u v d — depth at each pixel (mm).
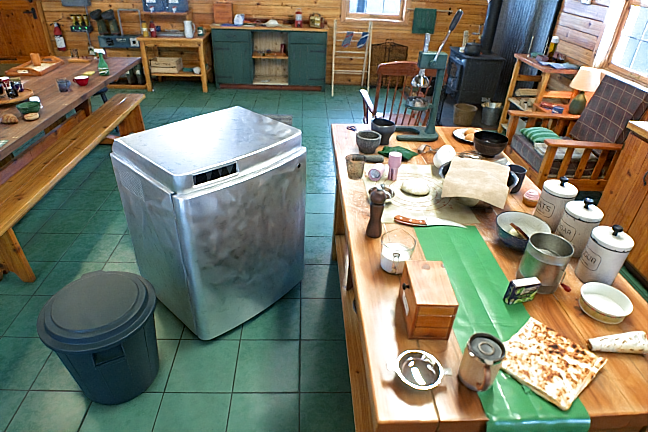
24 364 1980
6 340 2095
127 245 2813
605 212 2916
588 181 3270
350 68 6281
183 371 1997
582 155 3160
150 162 1733
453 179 1582
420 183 1715
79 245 2791
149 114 4994
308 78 5910
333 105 5528
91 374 1667
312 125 4867
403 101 5807
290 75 5899
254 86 6000
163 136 1950
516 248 1371
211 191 1721
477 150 2058
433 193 1727
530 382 947
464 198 1561
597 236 1214
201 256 1840
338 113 5263
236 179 1810
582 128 3545
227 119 2171
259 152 1854
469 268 1319
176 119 4879
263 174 1884
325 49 5720
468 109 5137
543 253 1170
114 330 1601
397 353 1030
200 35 5549
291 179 2066
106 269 2597
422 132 2252
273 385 1954
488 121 5087
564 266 1182
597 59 3776
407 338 1072
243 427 1773
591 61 3829
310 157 4116
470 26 6003
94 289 1760
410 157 1992
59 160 2863
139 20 5807
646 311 1180
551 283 1209
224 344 2146
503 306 1179
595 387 960
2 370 1944
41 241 2810
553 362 995
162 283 2187
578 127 3598
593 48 3827
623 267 2812
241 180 1806
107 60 4091
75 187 3449
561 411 903
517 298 1177
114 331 1602
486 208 1612
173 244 1866
